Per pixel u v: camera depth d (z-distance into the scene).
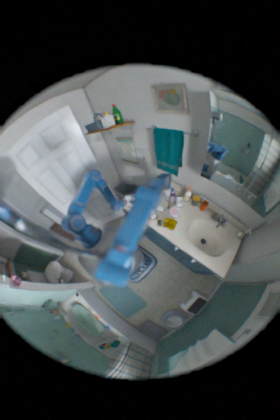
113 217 1.949
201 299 0.939
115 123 0.606
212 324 0.471
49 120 0.304
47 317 0.573
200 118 0.308
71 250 0.335
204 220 0.874
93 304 1.037
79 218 0.482
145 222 0.358
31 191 1.424
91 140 0.984
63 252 1.849
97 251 0.523
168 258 1.523
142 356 0.326
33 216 1.740
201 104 0.197
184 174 0.844
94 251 0.485
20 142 0.271
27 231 0.166
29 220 0.174
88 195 0.549
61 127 0.451
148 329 0.938
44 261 1.464
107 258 0.324
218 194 0.718
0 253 0.549
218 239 0.849
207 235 0.917
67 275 1.422
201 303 0.906
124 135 0.857
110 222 2.020
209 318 0.608
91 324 0.946
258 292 0.295
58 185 0.954
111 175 1.651
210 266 0.659
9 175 0.077
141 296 1.295
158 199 0.380
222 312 0.531
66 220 0.440
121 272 0.311
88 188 0.546
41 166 0.652
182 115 0.362
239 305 0.403
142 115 0.519
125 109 0.509
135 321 1.072
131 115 0.561
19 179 1.029
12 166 0.089
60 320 0.712
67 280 1.456
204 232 0.937
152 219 0.953
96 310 0.949
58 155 0.678
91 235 0.534
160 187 0.414
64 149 0.662
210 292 1.099
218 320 0.461
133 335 0.762
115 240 0.342
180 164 0.721
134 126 0.678
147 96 0.303
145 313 1.135
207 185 0.745
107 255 0.328
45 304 0.622
